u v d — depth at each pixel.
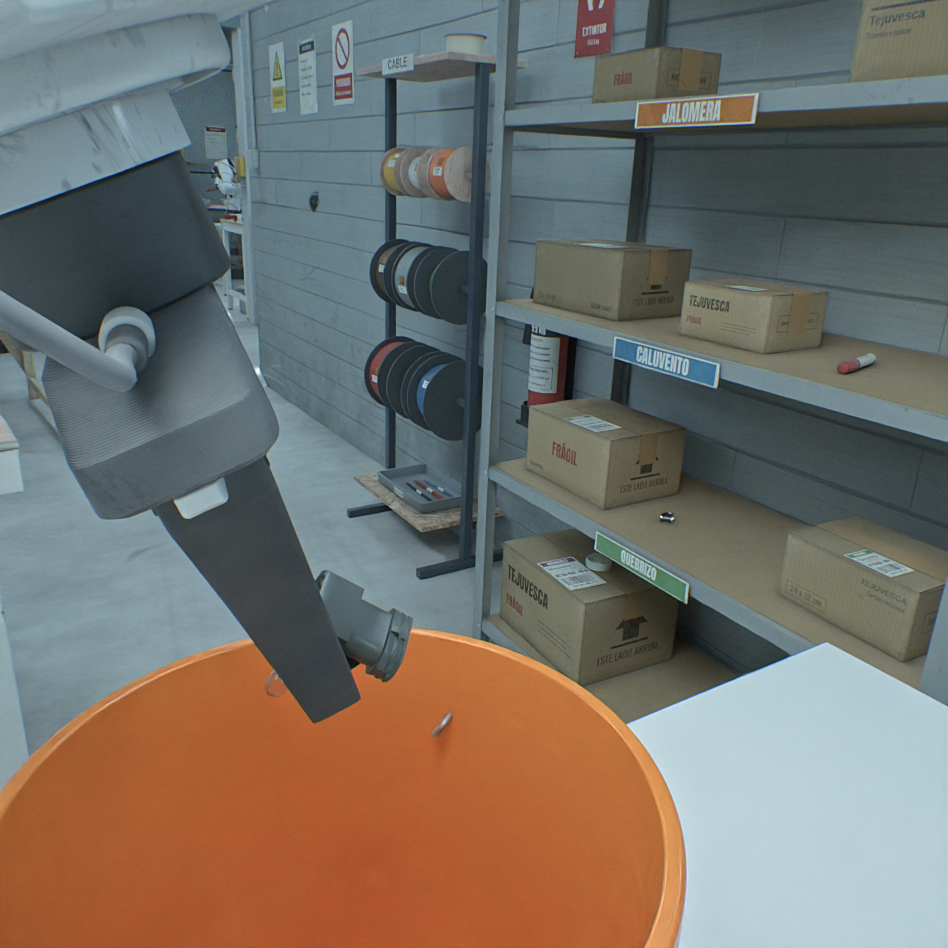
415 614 2.431
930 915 0.618
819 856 0.666
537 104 2.346
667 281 1.730
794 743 0.799
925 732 0.824
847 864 0.660
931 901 0.630
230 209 8.173
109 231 0.183
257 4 0.198
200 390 0.170
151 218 0.188
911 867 0.660
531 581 2.020
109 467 0.163
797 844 0.678
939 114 1.262
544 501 1.845
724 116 1.267
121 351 0.151
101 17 0.141
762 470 1.856
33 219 0.177
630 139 2.055
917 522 1.564
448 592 2.566
